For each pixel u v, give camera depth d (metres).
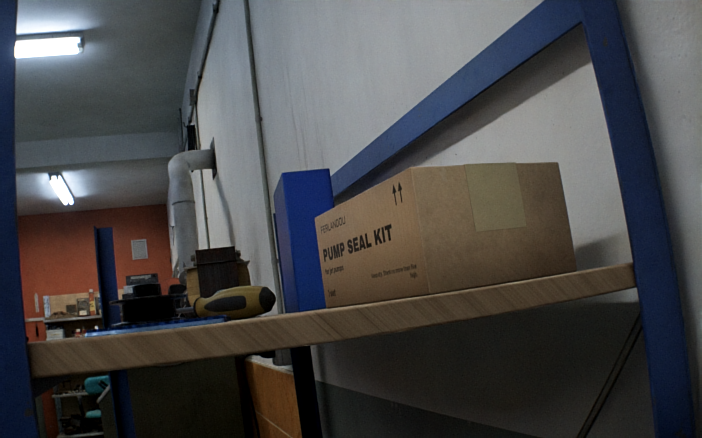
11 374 0.282
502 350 0.693
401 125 0.851
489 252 0.452
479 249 0.449
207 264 0.855
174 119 4.921
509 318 0.676
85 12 3.004
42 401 7.279
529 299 0.381
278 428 1.994
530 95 0.606
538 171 0.484
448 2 0.742
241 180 2.270
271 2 1.622
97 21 3.124
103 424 2.246
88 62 3.600
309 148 1.380
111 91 4.120
